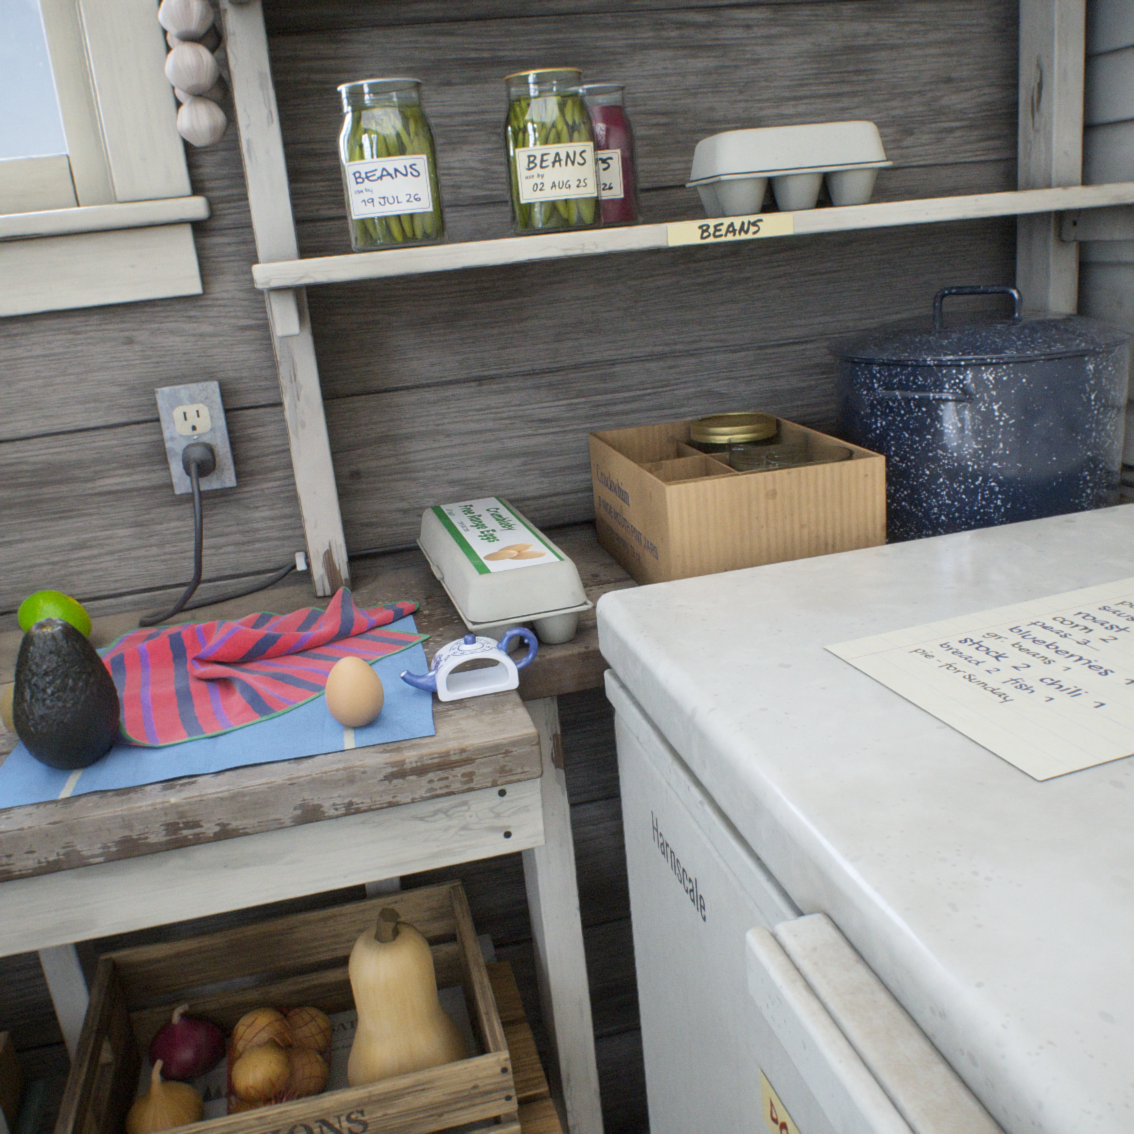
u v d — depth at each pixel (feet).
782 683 2.129
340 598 3.310
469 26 3.527
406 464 3.865
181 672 3.038
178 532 3.742
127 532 3.701
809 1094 1.837
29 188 3.550
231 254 3.543
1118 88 3.750
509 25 3.555
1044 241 3.921
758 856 1.956
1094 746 1.759
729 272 3.960
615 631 2.608
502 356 3.845
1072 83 3.741
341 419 3.770
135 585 3.755
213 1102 3.413
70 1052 3.798
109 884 2.430
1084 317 3.412
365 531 3.895
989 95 4.005
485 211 3.698
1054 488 3.240
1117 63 3.746
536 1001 4.609
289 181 3.529
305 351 3.384
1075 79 3.739
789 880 1.718
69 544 3.666
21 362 3.480
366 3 3.435
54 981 3.712
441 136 3.600
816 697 2.052
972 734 1.841
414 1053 3.069
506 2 3.531
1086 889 1.407
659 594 2.712
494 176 3.674
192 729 2.645
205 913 2.503
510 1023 3.723
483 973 3.287
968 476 3.256
